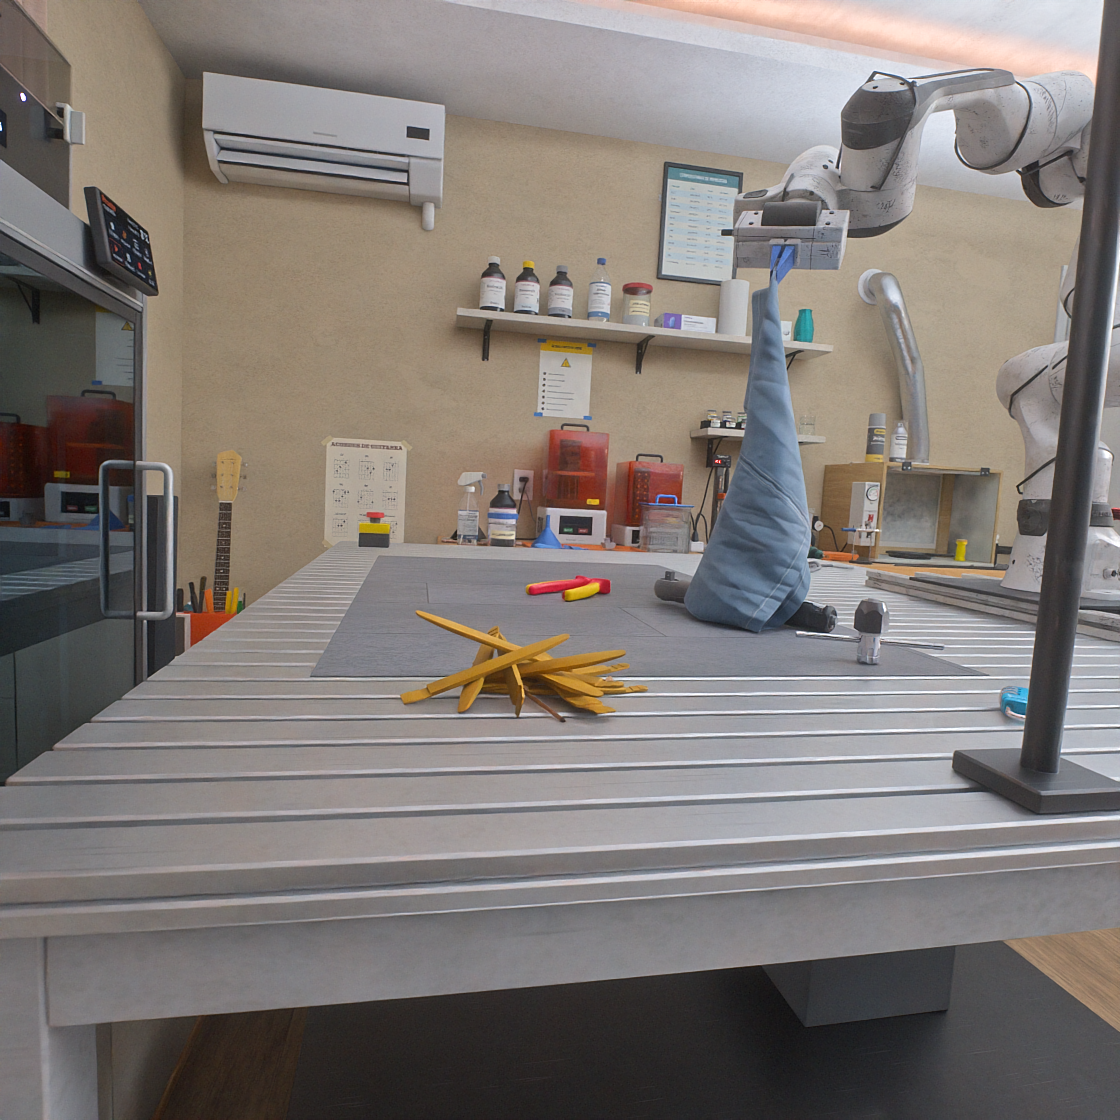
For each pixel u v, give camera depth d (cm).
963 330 309.9
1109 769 41.7
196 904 26.0
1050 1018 106.6
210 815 30.4
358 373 268.2
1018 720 50.9
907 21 227.8
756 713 50.0
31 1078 26.3
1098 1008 142.7
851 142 89.0
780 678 60.0
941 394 311.2
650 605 95.9
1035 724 37.4
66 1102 28.0
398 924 28.6
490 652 52.3
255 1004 27.7
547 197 273.6
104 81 190.6
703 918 31.4
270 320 260.9
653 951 31.1
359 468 271.7
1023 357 111.1
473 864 28.3
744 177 286.1
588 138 274.0
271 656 57.8
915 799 35.9
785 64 222.9
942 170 286.0
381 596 91.1
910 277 303.0
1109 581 104.0
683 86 238.3
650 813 32.8
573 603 94.0
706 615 84.0
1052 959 158.3
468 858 28.3
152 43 219.5
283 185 255.2
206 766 35.3
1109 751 45.6
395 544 171.9
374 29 216.5
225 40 225.3
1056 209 311.9
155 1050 105.2
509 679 49.2
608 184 277.1
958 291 307.6
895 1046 99.7
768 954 32.3
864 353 302.9
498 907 28.3
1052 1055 99.1
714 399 293.4
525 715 46.6
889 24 229.8
